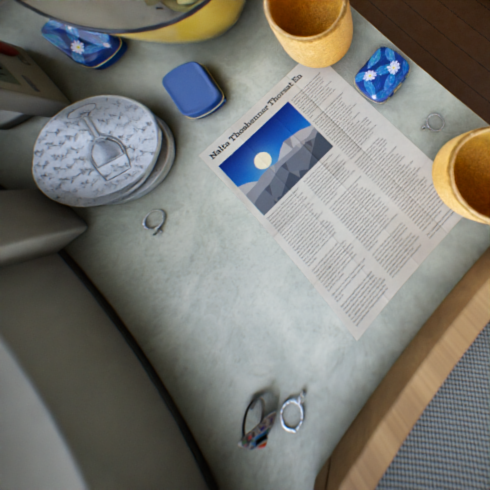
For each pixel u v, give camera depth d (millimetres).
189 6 295
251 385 247
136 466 218
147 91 301
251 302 257
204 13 229
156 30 222
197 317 259
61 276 264
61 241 266
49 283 255
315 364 246
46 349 227
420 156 270
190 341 256
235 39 307
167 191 281
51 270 263
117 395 233
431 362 211
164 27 221
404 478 218
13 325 226
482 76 1257
